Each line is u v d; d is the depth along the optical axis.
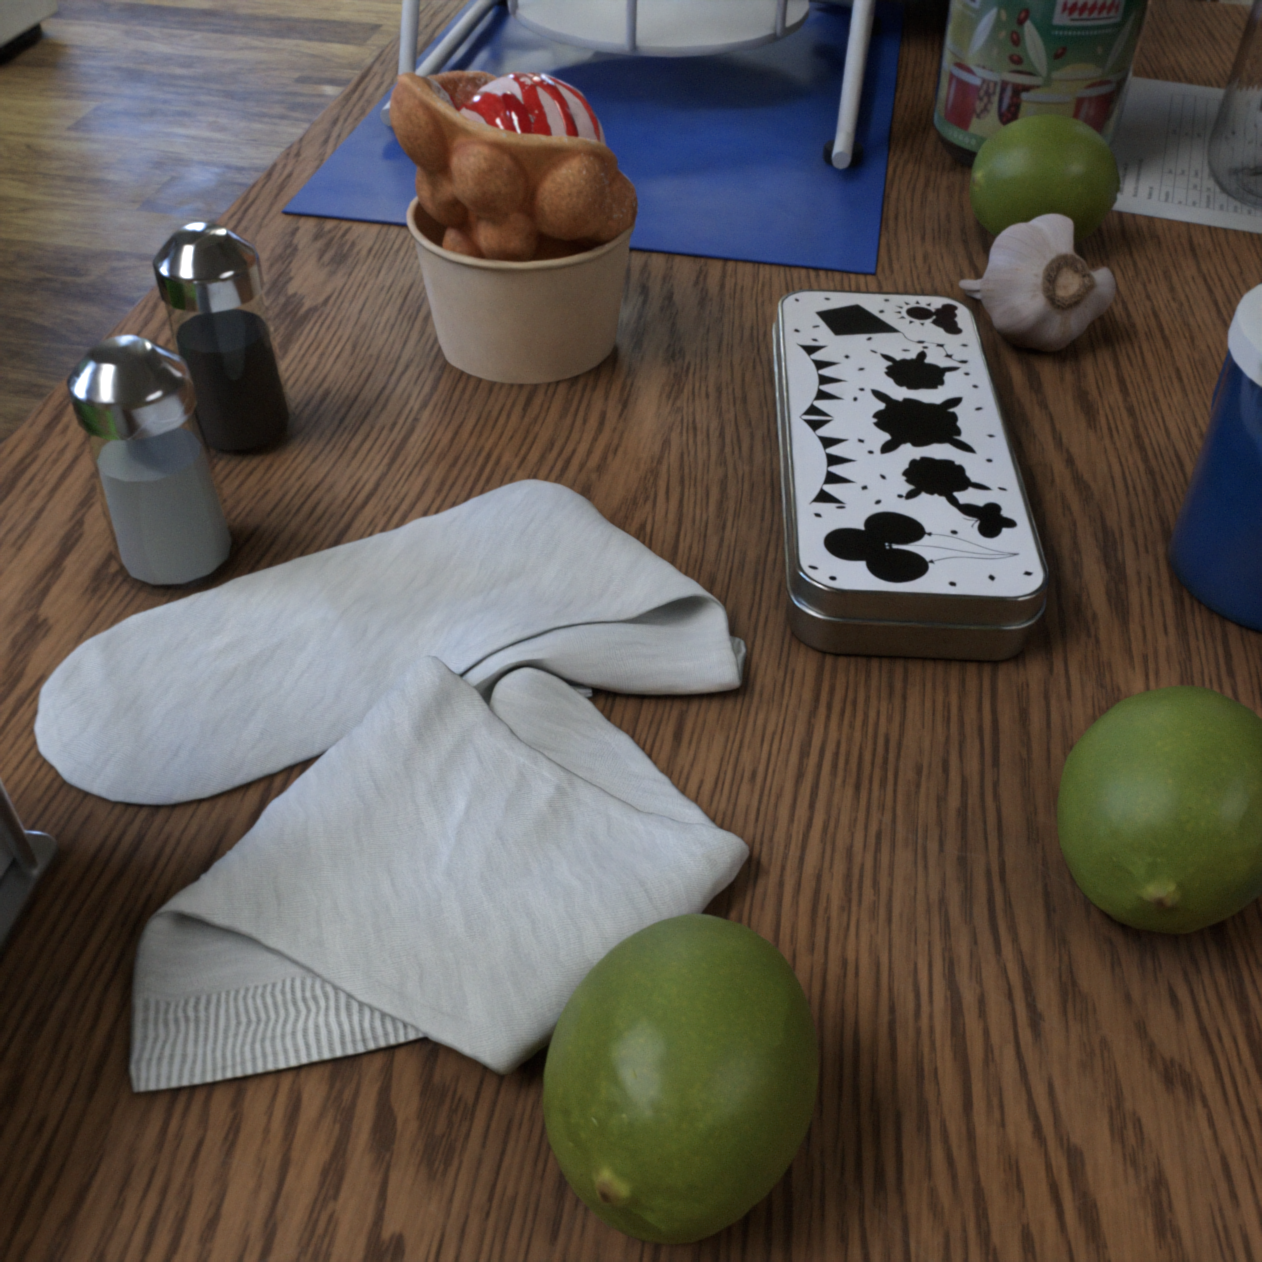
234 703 0.404
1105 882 0.326
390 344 0.569
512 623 0.416
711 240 0.646
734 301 0.605
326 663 0.416
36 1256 0.283
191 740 0.392
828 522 0.436
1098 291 0.556
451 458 0.507
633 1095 0.253
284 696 0.407
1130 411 0.544
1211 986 0.340
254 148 2.544
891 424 0.480
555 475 0.500
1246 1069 0.323
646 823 0.366
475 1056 0.306
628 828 0.365
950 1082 0.319
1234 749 0.318
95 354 0.398
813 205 0.678
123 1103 0.310
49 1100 0.310
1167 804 0.313
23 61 2.857
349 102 0.772
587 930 0.330
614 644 0.406
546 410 0.534
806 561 0.420
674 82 0.803
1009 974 0.342
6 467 0.496
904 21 0.905
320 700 0.405
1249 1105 0.316
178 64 2.866
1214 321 0.602
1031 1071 0.321
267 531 0.471
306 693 0.408
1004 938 0.350
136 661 0.416
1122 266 0.640
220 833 0.370
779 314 0.538
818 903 0.357
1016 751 0.400
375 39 3.014
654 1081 0.253
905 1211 0.295
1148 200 0.696
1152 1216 0.296
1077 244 0.657
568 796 0.372
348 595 0.441
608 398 0.541
